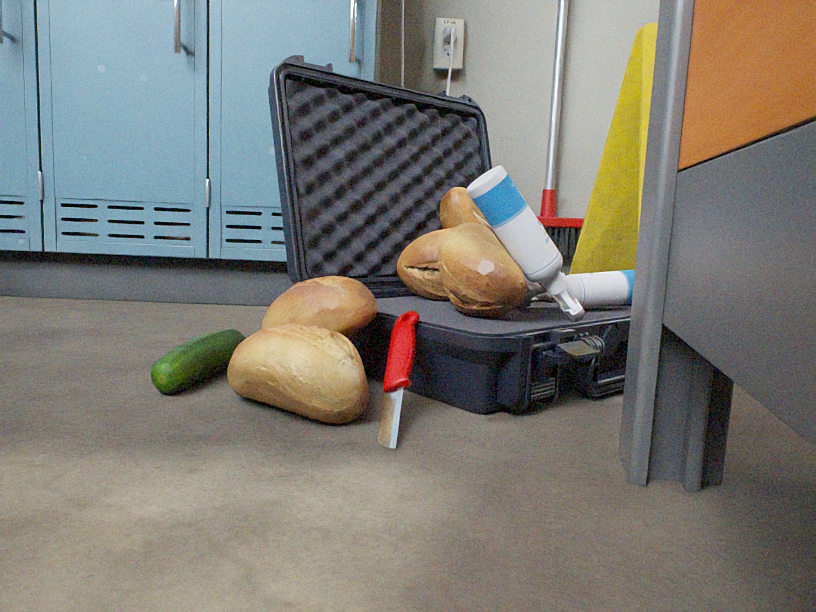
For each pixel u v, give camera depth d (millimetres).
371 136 916
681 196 408
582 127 1671
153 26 1126
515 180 1684
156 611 290
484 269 659
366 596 308
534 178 1685
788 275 225
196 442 501
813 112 214
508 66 1643
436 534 372
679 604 313
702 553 364
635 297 487
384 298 838
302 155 828
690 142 394
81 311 1088
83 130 1146
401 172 956
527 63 1644
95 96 1139
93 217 1170
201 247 1181
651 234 438
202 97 1145
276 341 556
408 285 841
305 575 324
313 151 842
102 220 1171
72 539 348
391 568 334
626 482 460
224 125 1154
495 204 646
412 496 421
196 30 1129
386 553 348
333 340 566
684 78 418
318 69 853
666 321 427
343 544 356
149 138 1152
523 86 1652
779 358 228
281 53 1140
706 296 331
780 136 242
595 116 1669
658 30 469
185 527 367
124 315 1068
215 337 697
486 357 586
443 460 487
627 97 1399
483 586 321
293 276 799
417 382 659
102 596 299
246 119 1154
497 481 452
